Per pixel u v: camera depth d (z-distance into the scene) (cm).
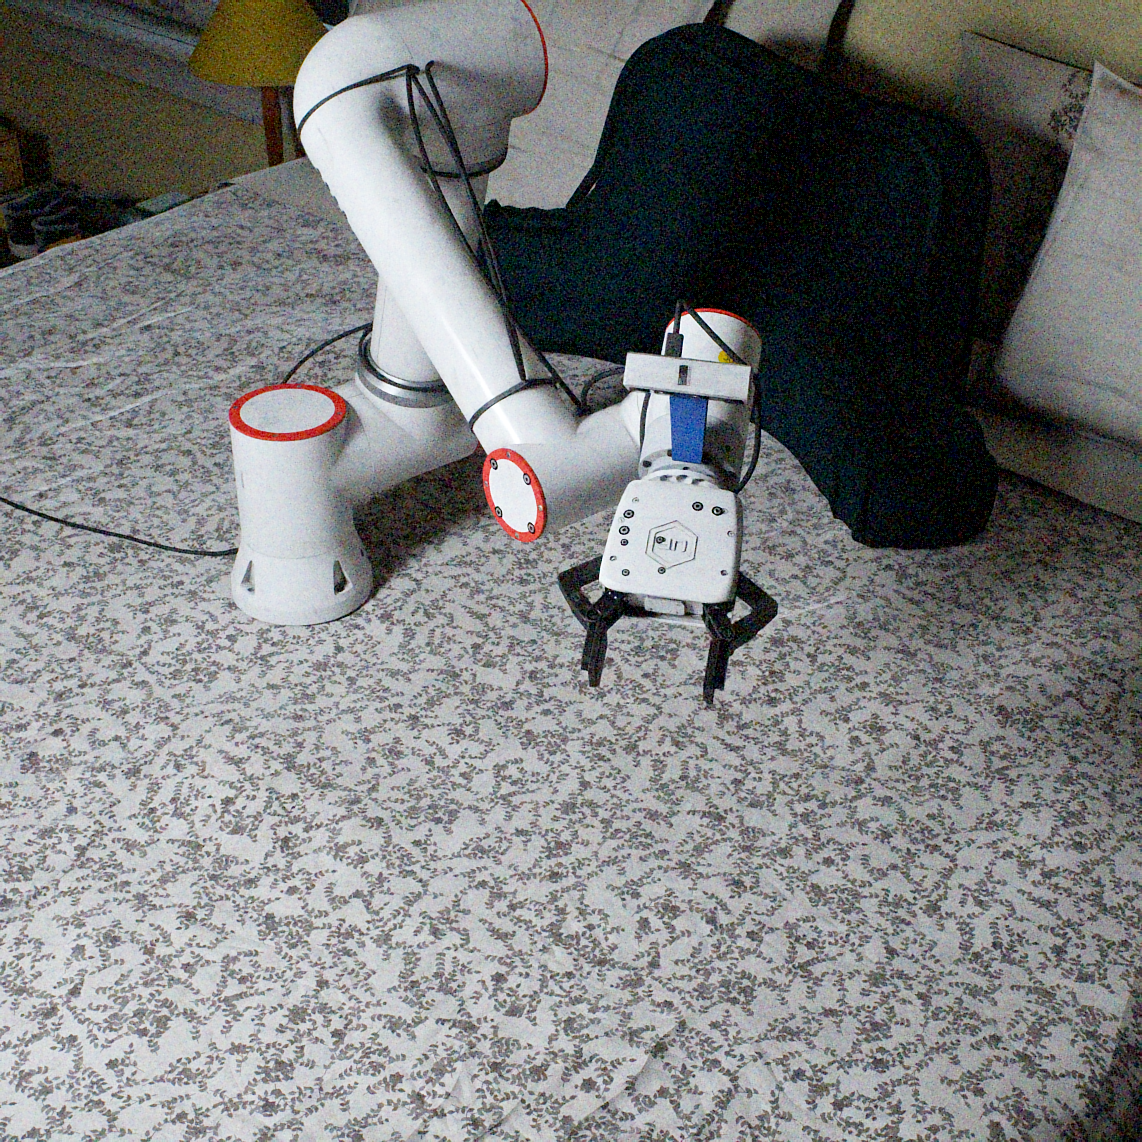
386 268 147.5
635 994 143.4
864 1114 133.0
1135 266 210.0
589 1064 136.4
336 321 246.2
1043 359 217.6
